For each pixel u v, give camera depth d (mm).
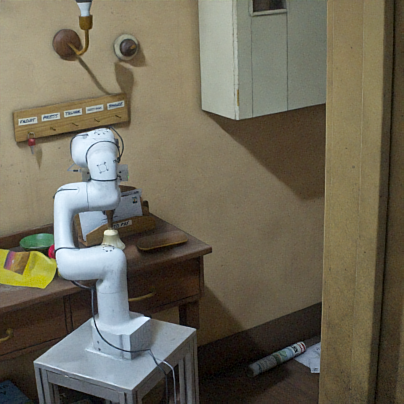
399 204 702
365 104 694
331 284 807
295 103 2786
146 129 2739
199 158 2895
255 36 2615
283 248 3246
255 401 3016
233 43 2600
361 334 764
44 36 2443
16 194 2533
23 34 2403
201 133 2871
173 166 2841
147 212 2653
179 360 2125
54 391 2078
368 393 775
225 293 3137
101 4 2520
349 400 802
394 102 681
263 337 3294
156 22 2649
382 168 698
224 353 3196
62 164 2597
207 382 3155
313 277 3390
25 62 2431
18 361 2696
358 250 743
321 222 3329
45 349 2745
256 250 3167
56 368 2010
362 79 707
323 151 3228
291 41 2704
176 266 2458
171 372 3068
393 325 741
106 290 2019
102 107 2603
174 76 2744
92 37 2535
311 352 3334
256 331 3270
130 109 2683
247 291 3199
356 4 692
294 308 3377
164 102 2750
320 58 2796
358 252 744
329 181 785
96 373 1982
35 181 2558
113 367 2008
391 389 761
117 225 2555
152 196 2826
